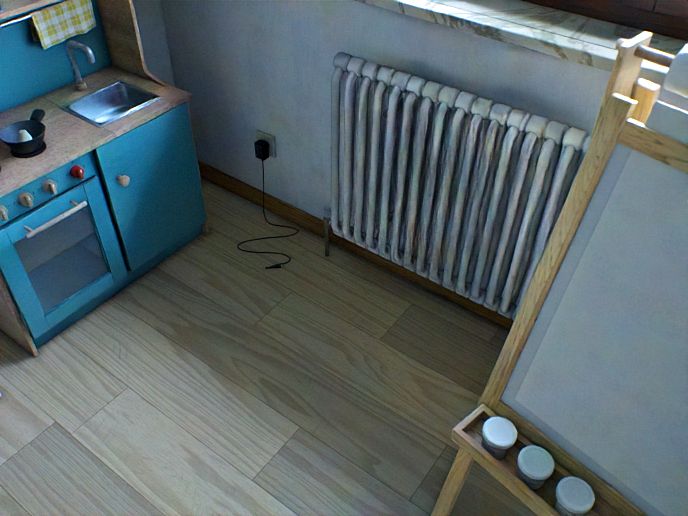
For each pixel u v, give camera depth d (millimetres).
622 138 900
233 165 2381
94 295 1921
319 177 2118
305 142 2065
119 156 1779
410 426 1690
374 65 1615
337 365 1841
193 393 1761
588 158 944
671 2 1318
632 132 888
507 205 1650
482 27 1421
